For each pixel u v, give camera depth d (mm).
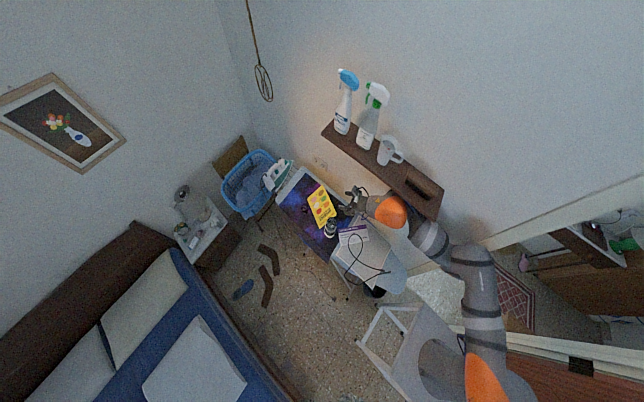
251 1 740
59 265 808
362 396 1384
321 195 1153
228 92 1267
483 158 507
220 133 1383
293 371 1451
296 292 1746
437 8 379
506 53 343
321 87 809
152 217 1176
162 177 1120
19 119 532
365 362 1497
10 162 555
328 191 1234
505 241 598
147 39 745
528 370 879
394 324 1637
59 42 541
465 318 582
